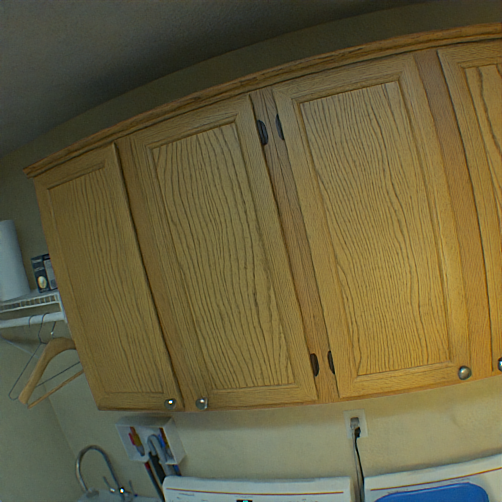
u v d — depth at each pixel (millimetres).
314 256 826
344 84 749
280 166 837
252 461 1342
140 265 947
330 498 1084
